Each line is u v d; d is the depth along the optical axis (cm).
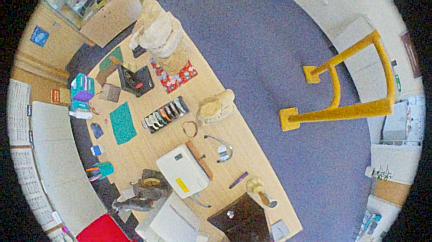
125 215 33.2
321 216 106.0
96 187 113.0
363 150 114.7
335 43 111.2
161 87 50.9
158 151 48.3
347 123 120.2
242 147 48.3
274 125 121.4
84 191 80.1
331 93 124.5
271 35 131.9
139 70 50.0
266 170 47.3
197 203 45.0
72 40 91.2
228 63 127.9
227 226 42.5
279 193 46.0
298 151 118.3
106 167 42.2
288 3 140.3
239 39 131.0
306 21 136.4
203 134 48.9
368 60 69.0
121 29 126.7
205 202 46.0
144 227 24.2
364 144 115.7
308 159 117.1
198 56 52.1
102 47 126.8
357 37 69.2
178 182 36.3
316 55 129.8
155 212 33.6
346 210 102.3
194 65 51.7
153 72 51.6
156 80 51.2
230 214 42.3
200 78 51.1
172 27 33.8
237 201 44.0
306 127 120.8
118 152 48.1
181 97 47.3
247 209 43.4
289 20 135.5
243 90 125.0
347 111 45.0
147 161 47.8
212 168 47.6
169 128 49.2
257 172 47.2
